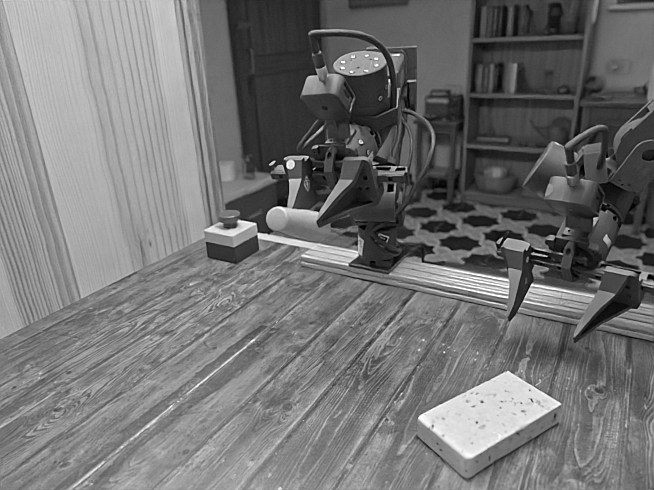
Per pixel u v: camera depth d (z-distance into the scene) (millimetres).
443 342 648
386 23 3810
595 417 515
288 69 3780
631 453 471
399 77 705
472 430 475
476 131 3701
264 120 3639
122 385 598
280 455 488
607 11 3081
